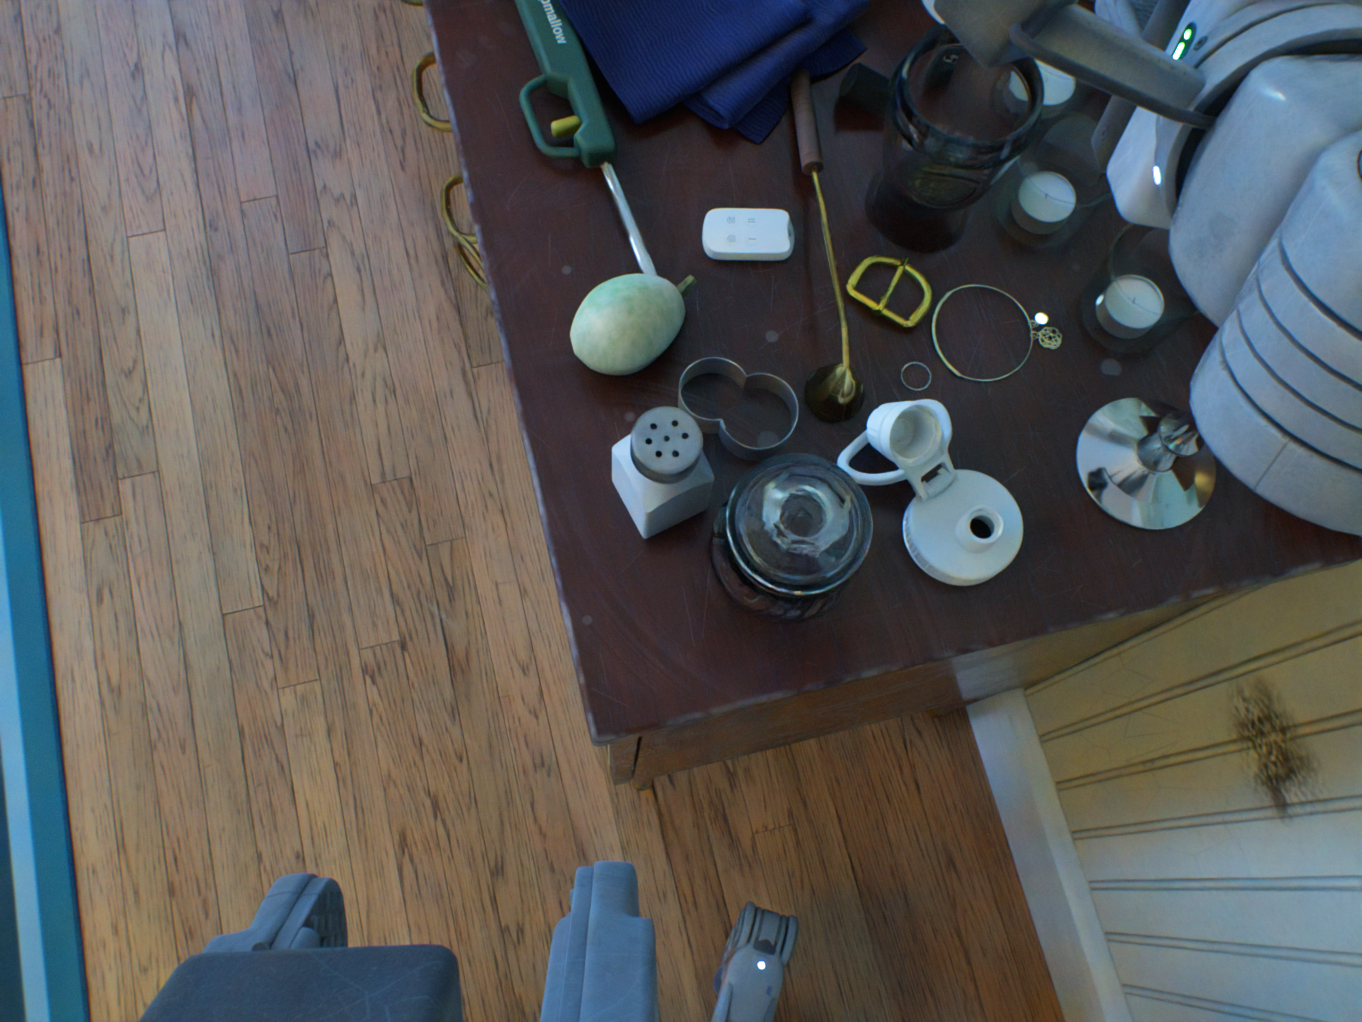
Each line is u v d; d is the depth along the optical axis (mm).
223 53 1907
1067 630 746
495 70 838
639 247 784
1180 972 1215
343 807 1583
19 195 1822
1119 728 1227
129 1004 1506
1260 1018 1083
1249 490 769
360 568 1675
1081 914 1414
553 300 789
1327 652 868
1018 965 1557
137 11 1923
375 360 1766
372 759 1602
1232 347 273
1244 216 292
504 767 1605
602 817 1591
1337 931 933
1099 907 1381
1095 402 783
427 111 1154
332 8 1938
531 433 762
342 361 1763
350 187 1846
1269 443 267
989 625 737
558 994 182
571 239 803
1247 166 288
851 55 848
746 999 1308
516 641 1654
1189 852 1140
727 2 831
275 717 1613
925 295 792
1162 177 324
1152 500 755
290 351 1765
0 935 1517
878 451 767
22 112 1863
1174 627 1078
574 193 813
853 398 758
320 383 1752
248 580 1665
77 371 1744
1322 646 876
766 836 1592
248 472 1710
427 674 1637
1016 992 1548
